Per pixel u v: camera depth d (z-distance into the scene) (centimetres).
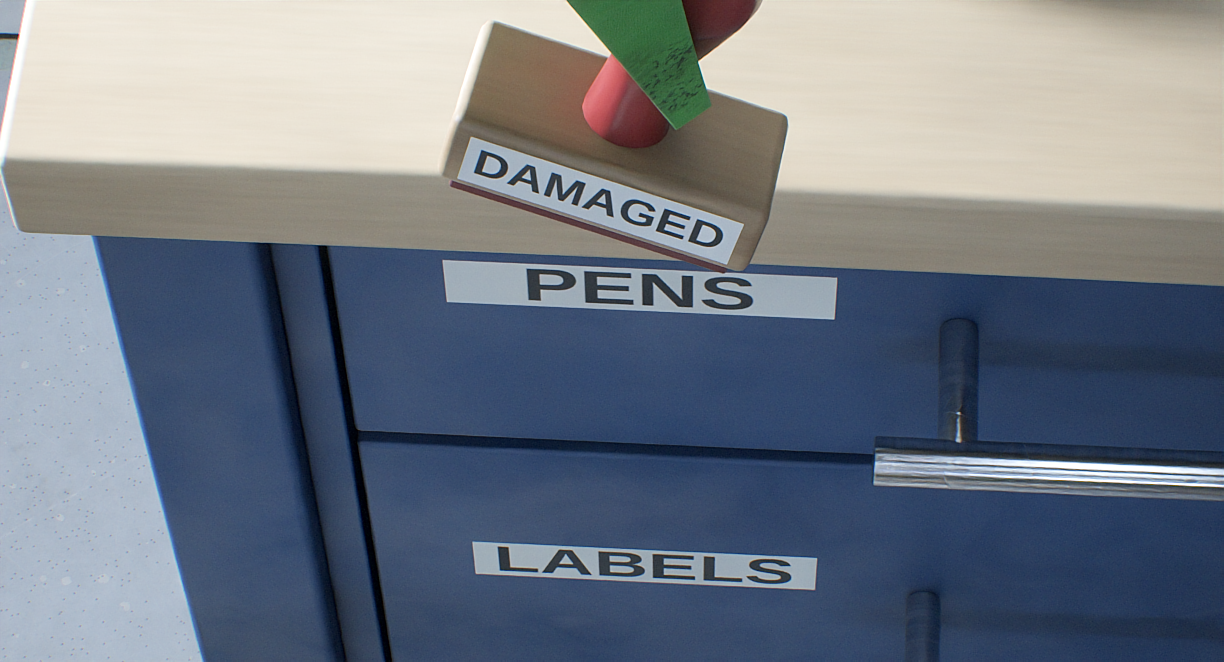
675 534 95.0
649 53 56.1
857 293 84.1
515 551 92.5
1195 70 76.8
